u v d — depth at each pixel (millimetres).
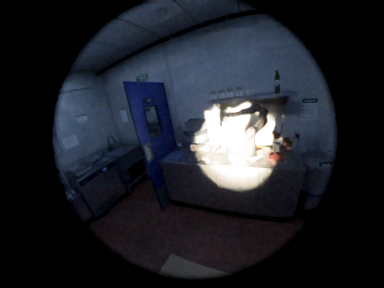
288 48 1305
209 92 1861
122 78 2391
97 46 1522
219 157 1661
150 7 1056
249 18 1342
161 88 2060
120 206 2200
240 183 1455
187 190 1826
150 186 2704
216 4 1171
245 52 1511
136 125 1576
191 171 1675
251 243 1299
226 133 1972
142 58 2080
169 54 1886
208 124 2035
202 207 1933
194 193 1793
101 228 1714
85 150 2279
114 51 1875
